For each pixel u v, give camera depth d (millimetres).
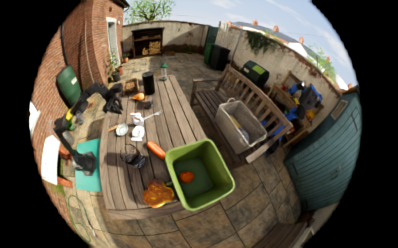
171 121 670
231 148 932
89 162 347
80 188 202
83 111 1228
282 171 1203
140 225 515
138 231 439
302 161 902
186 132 636
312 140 807
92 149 442
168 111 723
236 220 709
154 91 816
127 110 660
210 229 630
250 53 2221
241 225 645
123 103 698
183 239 498
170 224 629
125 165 418
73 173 474
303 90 767
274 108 799
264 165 1278
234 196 950
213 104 1315
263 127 874
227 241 475
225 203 884
